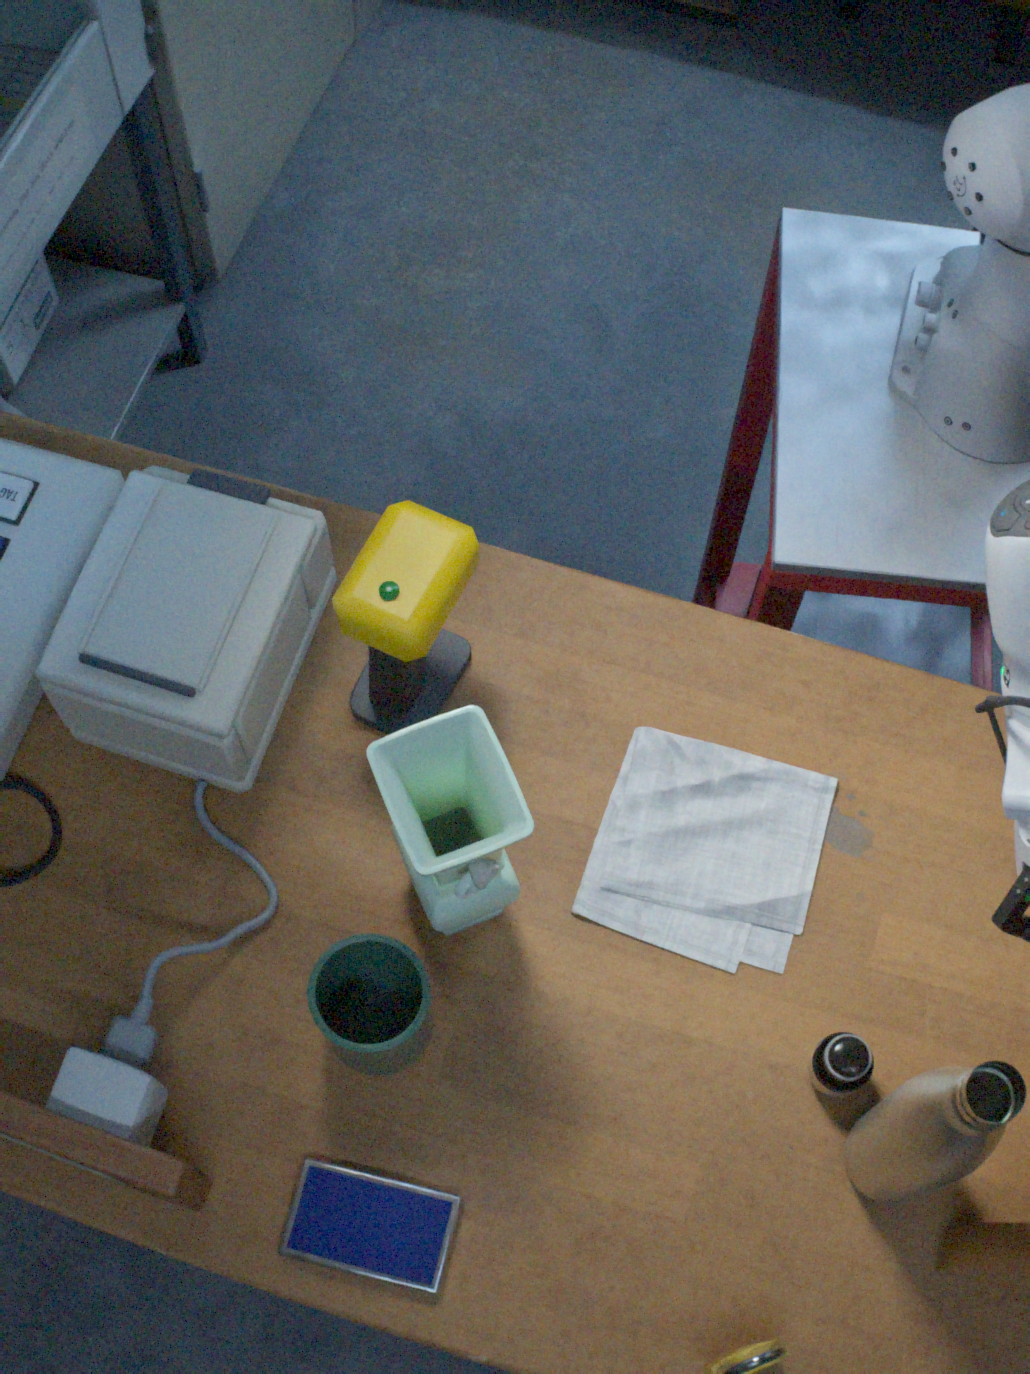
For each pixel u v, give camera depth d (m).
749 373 1.672
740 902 1.137
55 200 1.763
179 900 1.132
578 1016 1.106
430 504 2.364
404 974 1.079
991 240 1.183
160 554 1.109
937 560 1.323
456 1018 1.103
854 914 1.140
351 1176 1.043
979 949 1.130
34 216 1.727
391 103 2.697
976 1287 1.030
